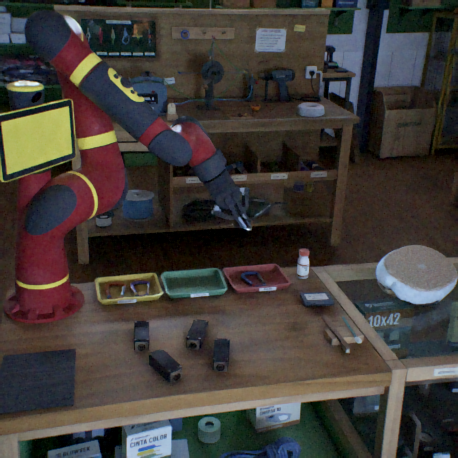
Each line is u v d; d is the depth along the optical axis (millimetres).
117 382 1526
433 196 5493
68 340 1682
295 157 4288
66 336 1699
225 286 1922
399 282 1854
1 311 3596
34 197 1677
